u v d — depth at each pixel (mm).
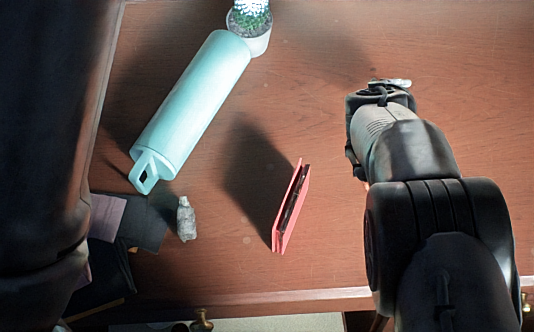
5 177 304
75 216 338
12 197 307
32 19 290
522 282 969
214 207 1015
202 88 1022
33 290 330
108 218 989
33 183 310
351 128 733
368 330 1279
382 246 476
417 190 496
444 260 455
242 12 1042
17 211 310
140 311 958
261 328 1251
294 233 997
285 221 921
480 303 431
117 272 954
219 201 1019
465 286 440
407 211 482
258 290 960
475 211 479
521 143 1062
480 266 452
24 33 291
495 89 1105
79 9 296
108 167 1043
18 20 290
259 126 1074
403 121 589
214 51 1048
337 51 1136
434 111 1086
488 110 1088
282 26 1158
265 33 1078
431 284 443
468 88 1105
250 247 988
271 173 1039
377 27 1157
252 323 1254
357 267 975
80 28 300
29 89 297
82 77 310
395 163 548
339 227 1001
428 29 1156
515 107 1090
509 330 422
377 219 485
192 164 1045
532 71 1120
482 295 435
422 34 1151
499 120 1080
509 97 1098
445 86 1107
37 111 301
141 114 1083
